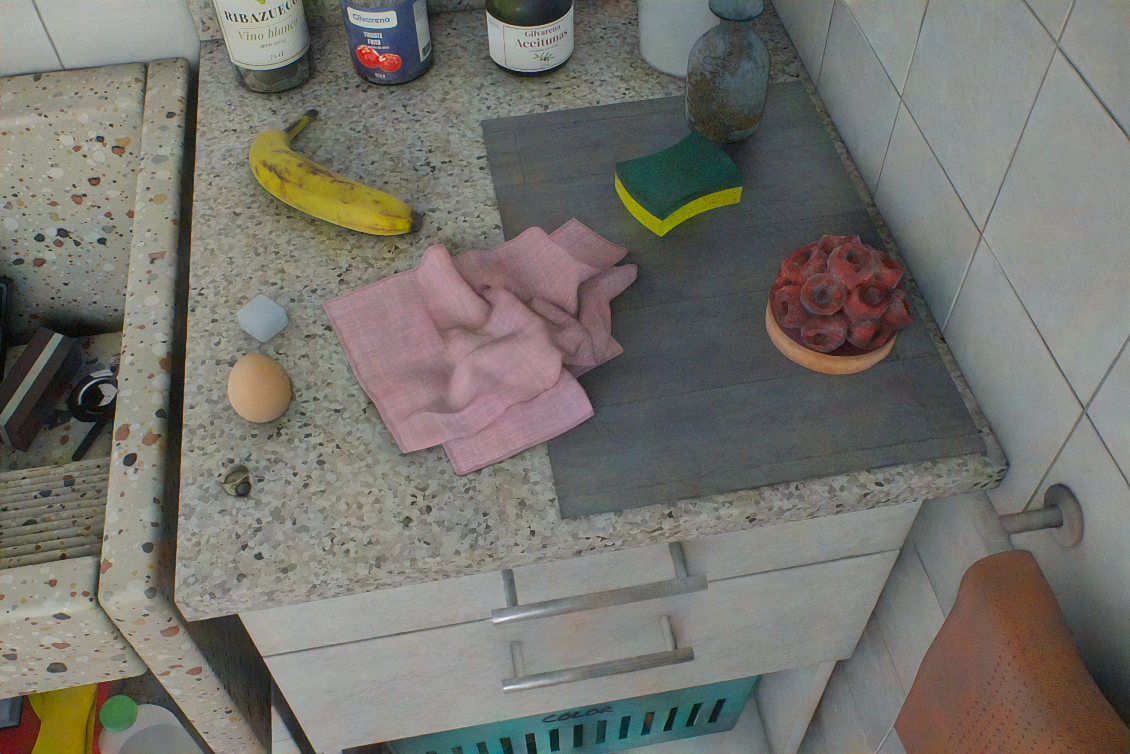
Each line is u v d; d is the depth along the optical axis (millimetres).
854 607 983
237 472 750
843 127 950
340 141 963
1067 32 608
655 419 767
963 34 722
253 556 709
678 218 880
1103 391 624
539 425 762
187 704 853
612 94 997
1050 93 633
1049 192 649
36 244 1139
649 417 768
